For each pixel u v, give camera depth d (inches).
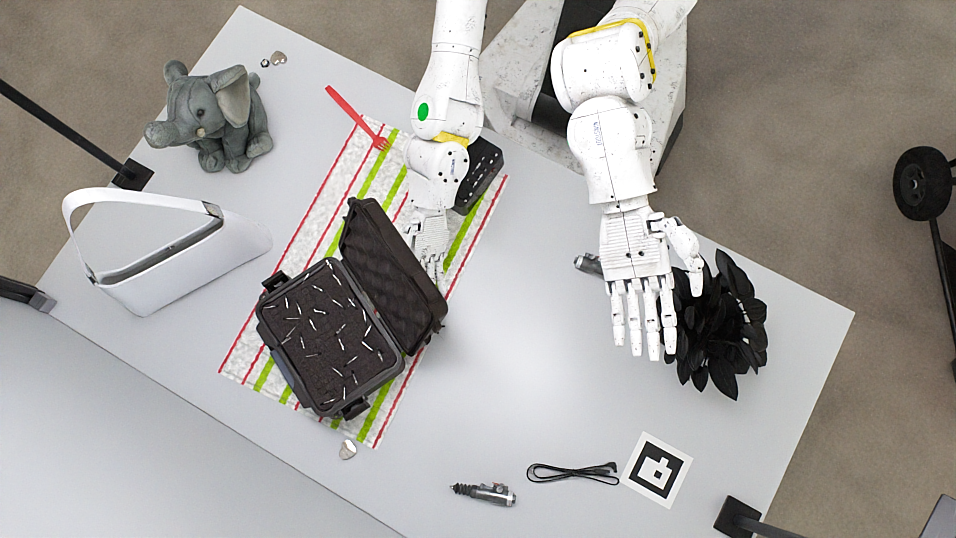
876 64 83.73
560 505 45.86
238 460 40.79
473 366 48.45
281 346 46.48
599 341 48.54
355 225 43.96
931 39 84.30
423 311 41.13
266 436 47.79
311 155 53.08
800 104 82.78
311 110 54.06
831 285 77.05
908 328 75.49
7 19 90.46
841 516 70.88
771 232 78.88
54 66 88.32
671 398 47.34
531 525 45.62
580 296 49.42
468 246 50.54
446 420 47.58
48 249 81.92
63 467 25.41
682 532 45.13
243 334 49.54
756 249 78.45
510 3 87.94
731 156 81.44
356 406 45.40
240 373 48.83
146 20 89.51
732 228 79.19
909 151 75.34
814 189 79.99
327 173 52.47
